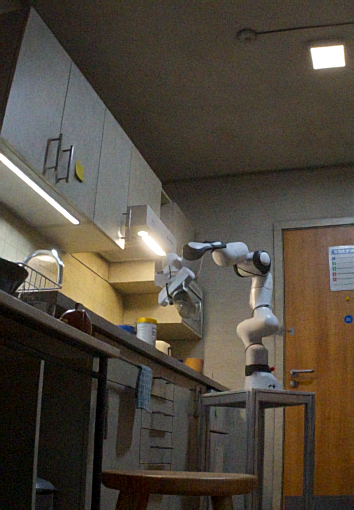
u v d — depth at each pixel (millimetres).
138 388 1988
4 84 1903
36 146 2050
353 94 3153
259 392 2430
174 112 3466
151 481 874
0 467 1409
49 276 2686
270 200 4042
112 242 2724
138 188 3071
